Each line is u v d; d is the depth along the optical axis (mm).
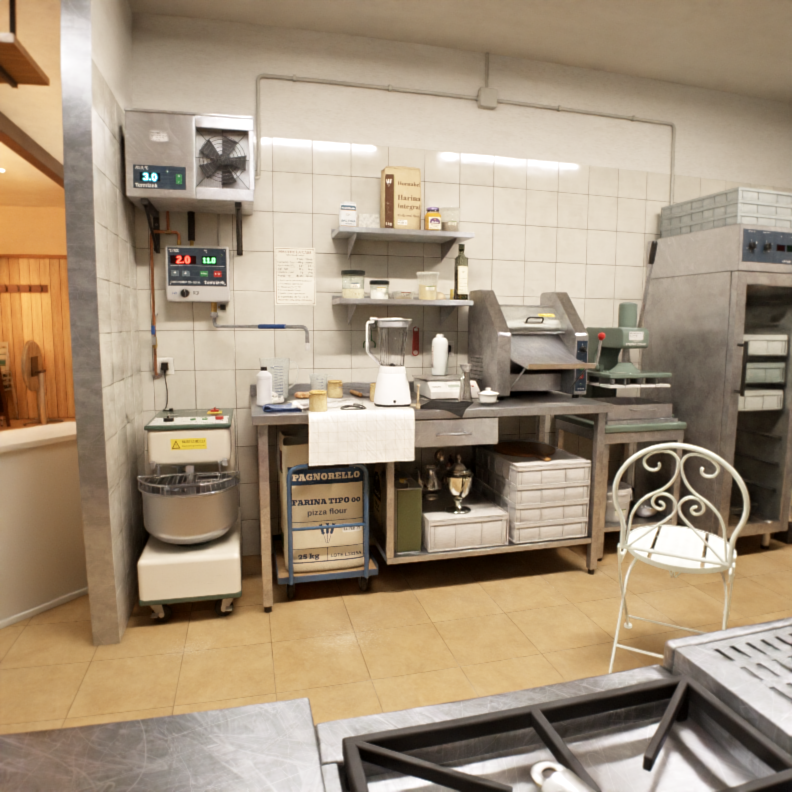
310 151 2962
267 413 2426
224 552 2415
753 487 3336
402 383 2622
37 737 476
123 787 427
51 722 1760
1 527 2310
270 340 3028
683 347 3243
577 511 2865
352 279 3097
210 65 2791
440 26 2845
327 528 2558
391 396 2606
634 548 1980
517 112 3216
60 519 2532
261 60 2847
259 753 469
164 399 2929
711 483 3060
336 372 3136
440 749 522
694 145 3531
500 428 3423
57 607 2506
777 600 2606
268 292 2996
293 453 2547
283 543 2842
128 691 1935
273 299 3007
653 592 2712
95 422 2118
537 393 3208
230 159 2531
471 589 2755
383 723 549
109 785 428
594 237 3430
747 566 2994
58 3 2570
